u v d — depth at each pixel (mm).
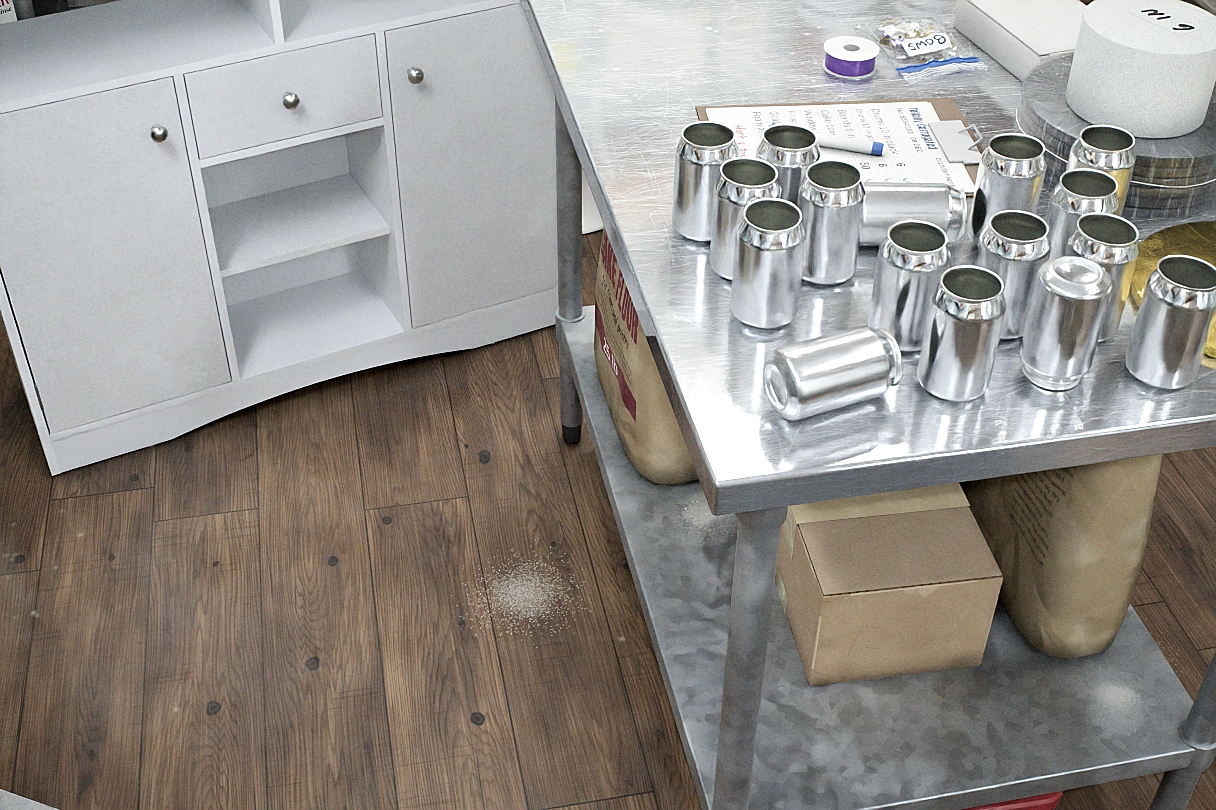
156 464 2594
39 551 2422
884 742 1787
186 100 2280
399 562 2411
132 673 2221
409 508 2512
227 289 2793
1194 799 2054
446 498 2532
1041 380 1333
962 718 1816
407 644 2272
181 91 2267
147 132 2279
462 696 2193
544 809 2038
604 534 2466
